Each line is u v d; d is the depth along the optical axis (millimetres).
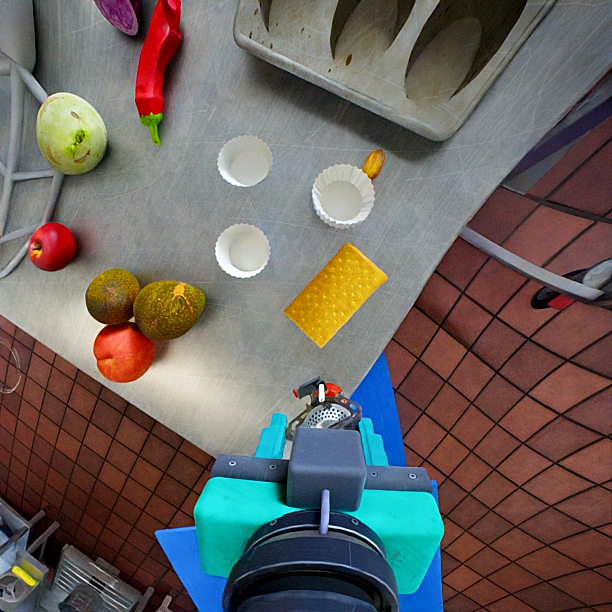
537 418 1072
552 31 265
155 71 328
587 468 1084
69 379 1697
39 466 2019
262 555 115
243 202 387
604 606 1260
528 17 246
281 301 421
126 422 1679
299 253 391
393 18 280
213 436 520
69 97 333
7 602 1552
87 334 524
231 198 389
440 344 1114
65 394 1740
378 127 307
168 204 414
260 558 115
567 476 1111
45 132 339
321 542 109
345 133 318
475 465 1214
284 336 436
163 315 384
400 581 133
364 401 1280
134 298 410
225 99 340
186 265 440
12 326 1701
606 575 1210
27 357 1739
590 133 822
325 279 389
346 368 425
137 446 1711
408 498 136
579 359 976
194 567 697
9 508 1928
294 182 359
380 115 283
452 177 303
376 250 359
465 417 1168
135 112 375
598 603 1262
